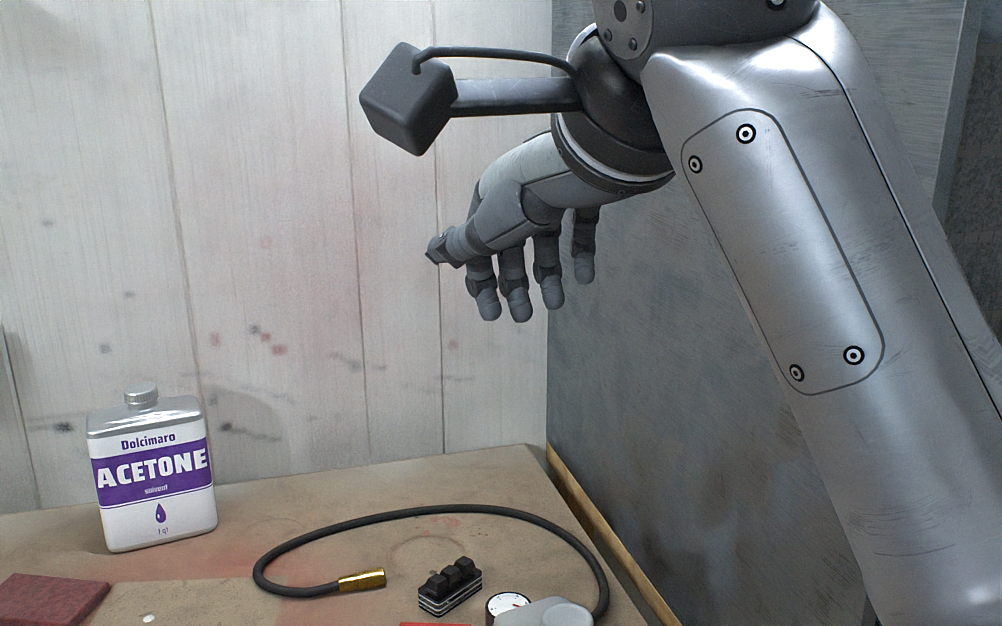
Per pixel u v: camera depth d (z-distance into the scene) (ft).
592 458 3.305
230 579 2.904
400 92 0.873
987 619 0.792
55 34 2.853
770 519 2.104
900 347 0.801
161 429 2.963
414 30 3.162
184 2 2.926
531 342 3.720
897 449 0.812
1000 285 3.669
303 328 3.419
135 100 2.984
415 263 3.458
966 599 0.800
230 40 3.004
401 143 0.916
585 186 1.159
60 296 3.127
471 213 1.477
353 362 3.524
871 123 0.818
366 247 3.381
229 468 3.527
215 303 3.290
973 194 3.471
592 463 3.311
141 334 3.252
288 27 3.041
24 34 2.828
